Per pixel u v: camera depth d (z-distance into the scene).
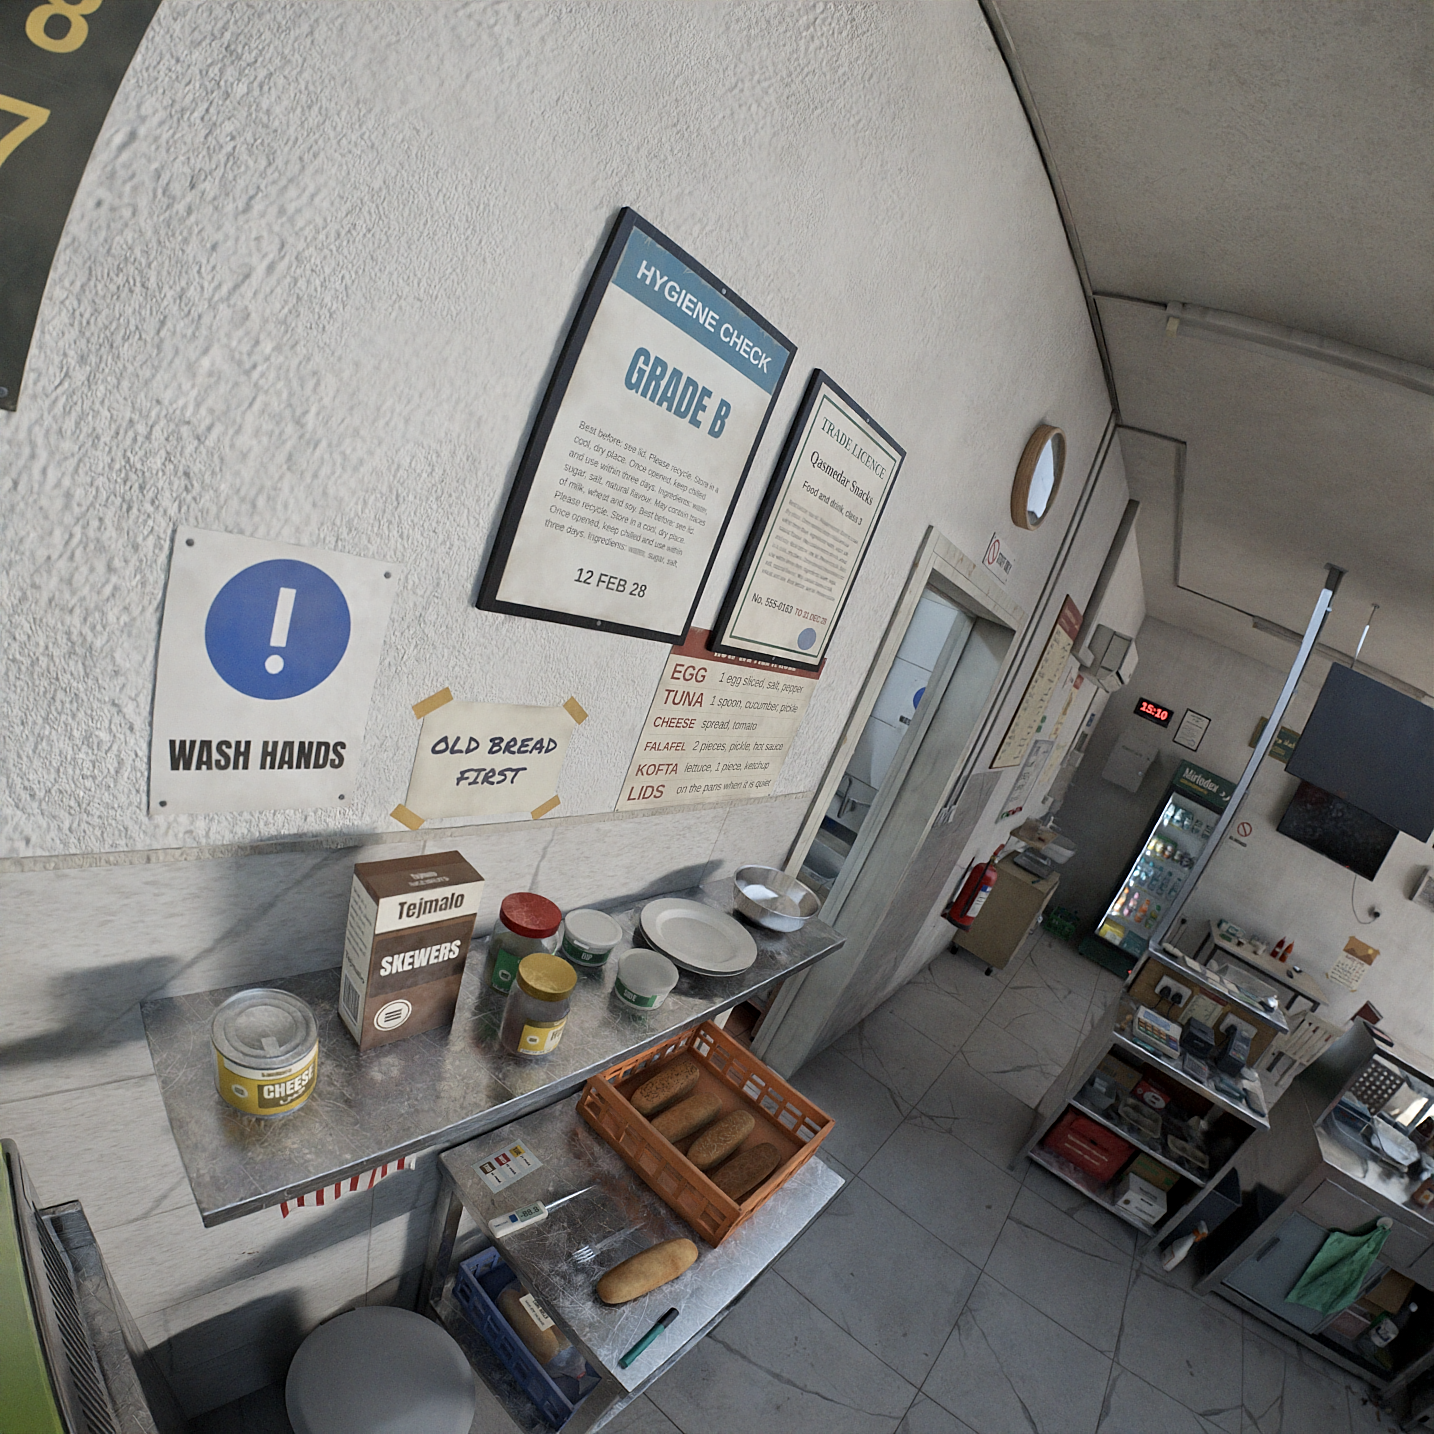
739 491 0.820
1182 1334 1.638
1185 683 5.040
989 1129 2.632
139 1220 0.554
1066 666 3.109
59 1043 0.434
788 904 1.246
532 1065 0.669
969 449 1.274
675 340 0.635
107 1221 0.516
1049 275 1.210
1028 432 1.477
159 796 0.454
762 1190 1.015
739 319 0.680
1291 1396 1.343
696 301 0.627
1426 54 0.354
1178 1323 1.688
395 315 0.438
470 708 0.680
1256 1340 1.607
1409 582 1.834
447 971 0.639
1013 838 4.341
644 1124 1.081
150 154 0.251
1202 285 1.119
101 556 0.355
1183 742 5.038
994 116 0.822
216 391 0.368
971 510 1.411
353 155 0.345
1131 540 3.214
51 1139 0.442
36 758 0.363
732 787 1.161
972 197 0.889
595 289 0.541
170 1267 0.610
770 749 1.201
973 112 0.783
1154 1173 2.209
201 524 0.404
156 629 0.408
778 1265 1.702
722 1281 0.925
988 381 1.208
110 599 0.372
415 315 0.449
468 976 0.763
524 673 0.716
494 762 0.738
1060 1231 2.095
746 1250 1.002
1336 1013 4.096
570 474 0.627
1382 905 3.942
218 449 0.389
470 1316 1.094
